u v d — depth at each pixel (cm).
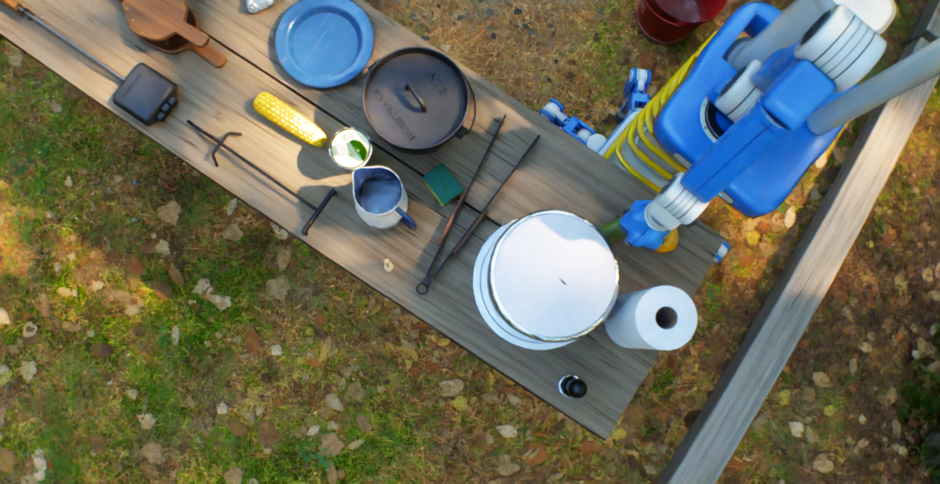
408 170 154.0
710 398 228.2
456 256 152.3
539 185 155.3
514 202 154.5
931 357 236.0
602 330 152.2
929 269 239.9
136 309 222.4
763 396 222.2
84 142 227.8
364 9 157.9
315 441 220.9
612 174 156.6
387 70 144.3
